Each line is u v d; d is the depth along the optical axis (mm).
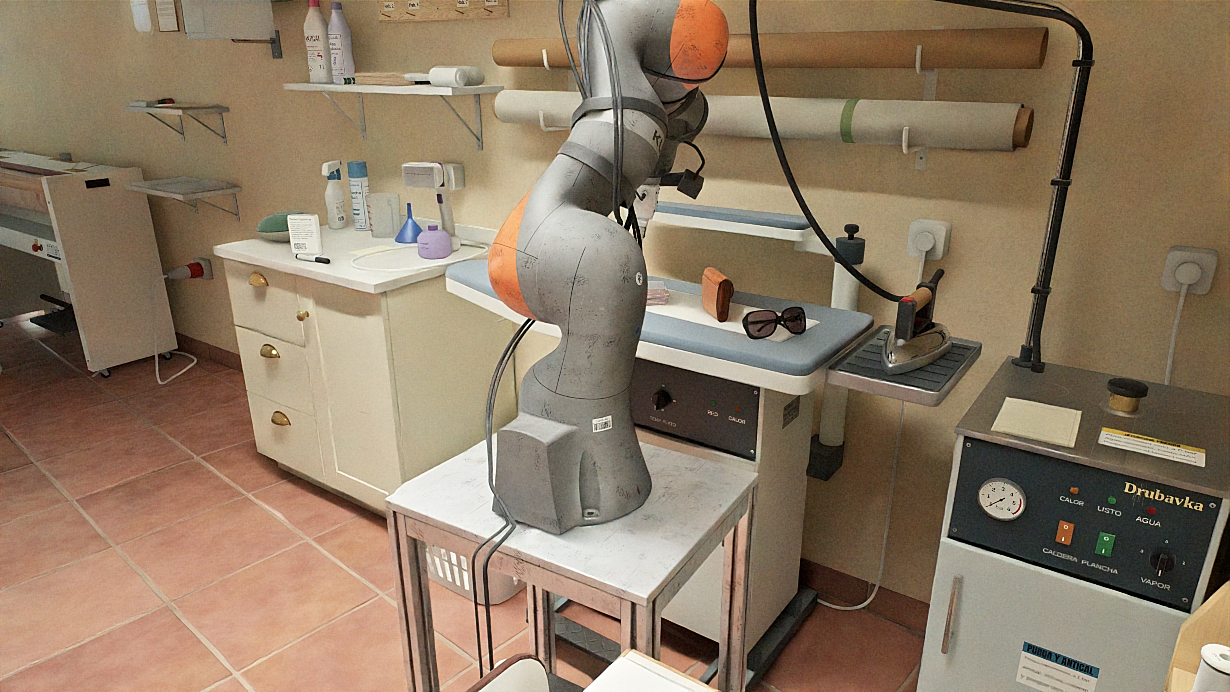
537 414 1178
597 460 1183
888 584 2165
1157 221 1581
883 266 1926
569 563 1098
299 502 2776
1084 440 1378
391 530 1276
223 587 2332
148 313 3942
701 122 1603
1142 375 1672
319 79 2743
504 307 1968
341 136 2978
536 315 1151
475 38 2468
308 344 2523
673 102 1406
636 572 1079
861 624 2168
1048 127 1645
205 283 3900
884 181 1868
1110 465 1298
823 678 1981
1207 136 1499
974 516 1462
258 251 2575
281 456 2833
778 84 1951
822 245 1889
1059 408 1498
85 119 4151
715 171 2117
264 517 2687
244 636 2134
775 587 1986
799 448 1927
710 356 1606
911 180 1832
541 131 2420
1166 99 1519
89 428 3339
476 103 2536
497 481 1192
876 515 2127
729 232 2144
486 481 1312
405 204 2877
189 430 3318
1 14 4381
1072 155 1546
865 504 2137
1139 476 1278
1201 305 1578
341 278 2277
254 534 2591
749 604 1417
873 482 2105
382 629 2158
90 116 4109
